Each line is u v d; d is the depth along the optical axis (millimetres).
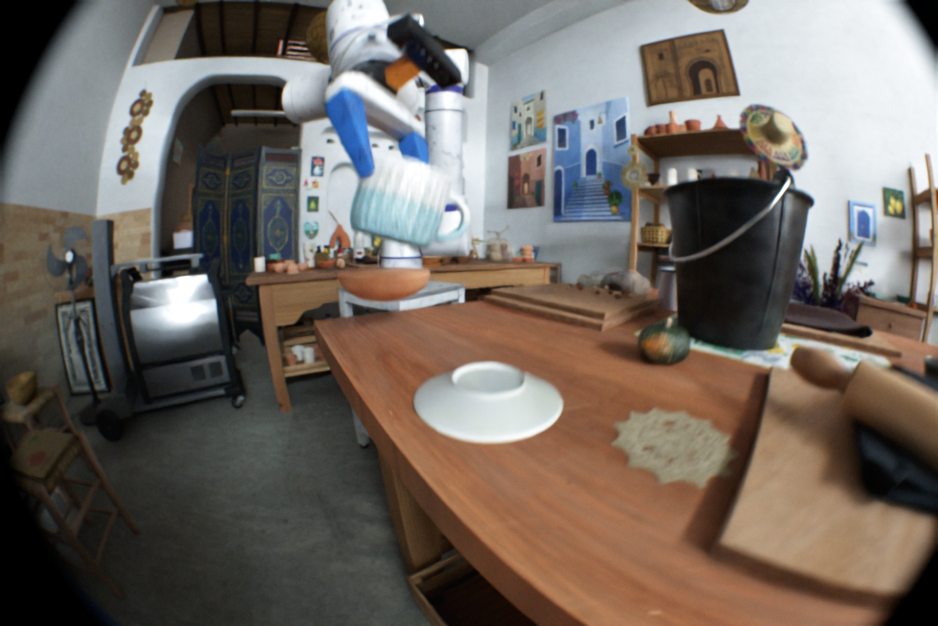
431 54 261
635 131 2285
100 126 781
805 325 459
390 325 515
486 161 3901
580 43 2478
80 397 674
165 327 976
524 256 2777
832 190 1102
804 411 173
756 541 78
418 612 500
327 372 1957
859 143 808
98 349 870
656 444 194
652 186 1818
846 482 78
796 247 316
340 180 2942
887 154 619
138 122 1184
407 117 329
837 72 733
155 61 1132
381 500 916
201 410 1182
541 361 373
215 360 1215
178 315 1035
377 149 2980
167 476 648
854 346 330
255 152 1998
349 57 259
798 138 1002
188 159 2721
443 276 1942
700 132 1475
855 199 958
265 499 775
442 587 563
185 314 1067
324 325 493
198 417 1113
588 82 2534
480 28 2938
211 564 413
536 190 3267
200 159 1619
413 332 480
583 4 2109
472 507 146
